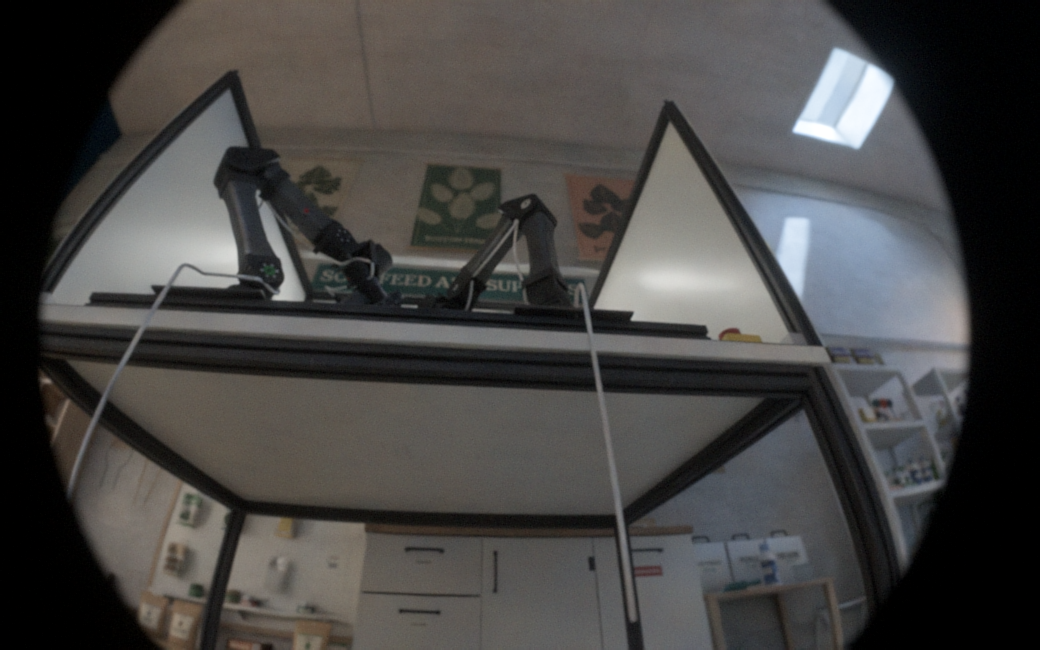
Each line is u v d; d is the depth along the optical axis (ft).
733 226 2.775
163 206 2.961
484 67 13.513
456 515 4.360
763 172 16.262
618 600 4.951
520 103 14.555
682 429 2.621
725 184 2.973
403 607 4.707
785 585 5.445
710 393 1.955
